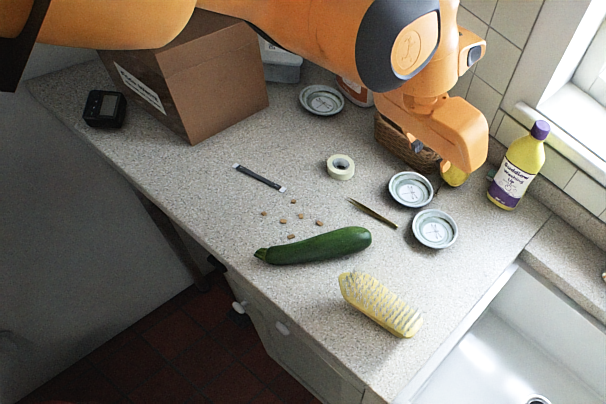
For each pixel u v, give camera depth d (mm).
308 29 358
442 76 466
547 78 774
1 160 789
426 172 887
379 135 881
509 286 975
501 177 853
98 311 1240
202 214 711
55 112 729
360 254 762
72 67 776
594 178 853
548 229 929
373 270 754
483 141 528
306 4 348
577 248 927
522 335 1068
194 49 653
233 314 1469
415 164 880
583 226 932
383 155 894
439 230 829
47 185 886
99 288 1185
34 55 726
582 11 666
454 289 783
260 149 809
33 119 787
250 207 743
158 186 712
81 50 776
